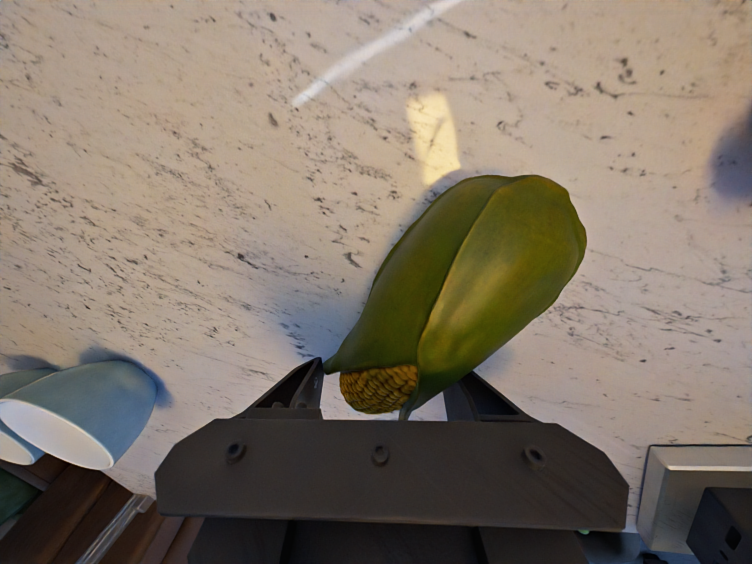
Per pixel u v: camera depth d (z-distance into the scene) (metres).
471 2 0.084
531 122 0.096
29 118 0.132
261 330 0.179
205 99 0.113
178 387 0.236
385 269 0.106
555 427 0.064
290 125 0.111
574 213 0.072
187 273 0.165
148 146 0.128
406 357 0.087
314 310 0.161
